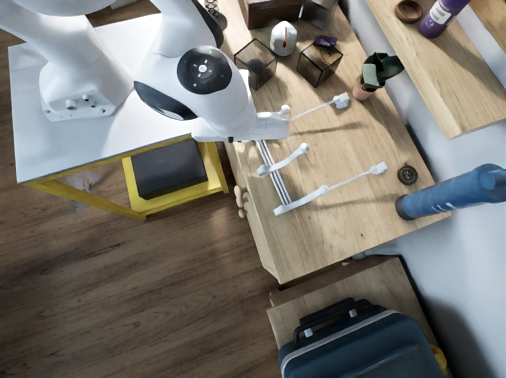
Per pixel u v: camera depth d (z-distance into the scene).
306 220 0.655
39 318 1.272
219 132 0.500
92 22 1.837
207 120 0.447
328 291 0.937
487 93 0.494
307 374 0.678
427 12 0.550
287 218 0.654
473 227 0.661
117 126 0.707
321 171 0.698
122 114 0.718
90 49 0.578
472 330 0.766
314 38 0.834
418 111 0.724
